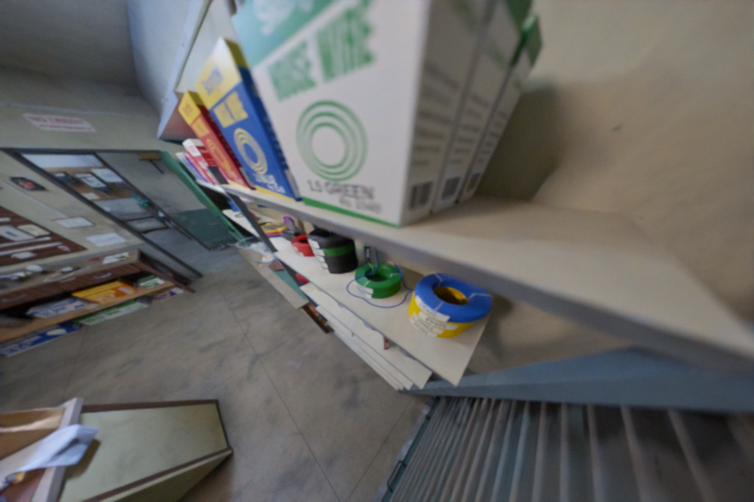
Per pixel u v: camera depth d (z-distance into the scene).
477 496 0.439
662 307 0.076
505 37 0.116
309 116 0.143
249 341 1.666
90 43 0.891
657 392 0.086
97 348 1.619
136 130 1.546
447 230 0.160
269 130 0.202
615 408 0.317
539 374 0.147
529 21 0.129
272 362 1.491
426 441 0.936
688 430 0.239
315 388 1.318
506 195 0.286
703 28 0.125
